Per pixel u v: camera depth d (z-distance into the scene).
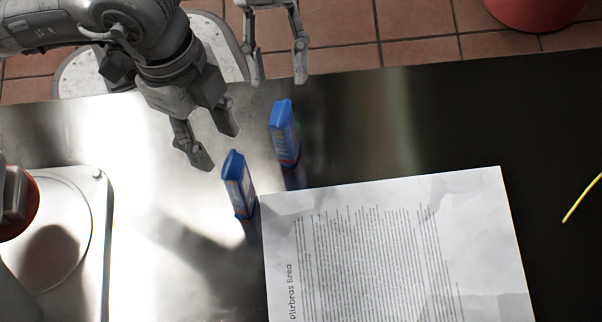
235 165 0.984
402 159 1.088
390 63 2.213
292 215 1.066
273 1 0.954
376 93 1.140
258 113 1.144
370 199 1.065
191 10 2.040
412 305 0.994
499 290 0.991
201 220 1.077
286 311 1.007
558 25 2.175
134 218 1.089
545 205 1.037
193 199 1.093
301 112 1.138
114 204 1.101
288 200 1.077
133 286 1.044
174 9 0.798
